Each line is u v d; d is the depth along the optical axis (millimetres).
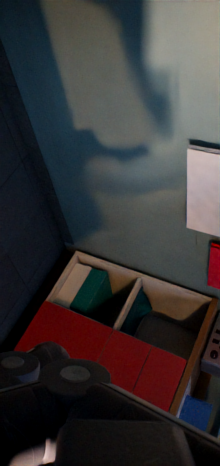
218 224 1479
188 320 2243
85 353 1893
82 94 1391
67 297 2174
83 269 2262
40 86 1459
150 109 1299
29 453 83
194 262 1846
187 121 1265
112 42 1179
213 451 72
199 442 75
